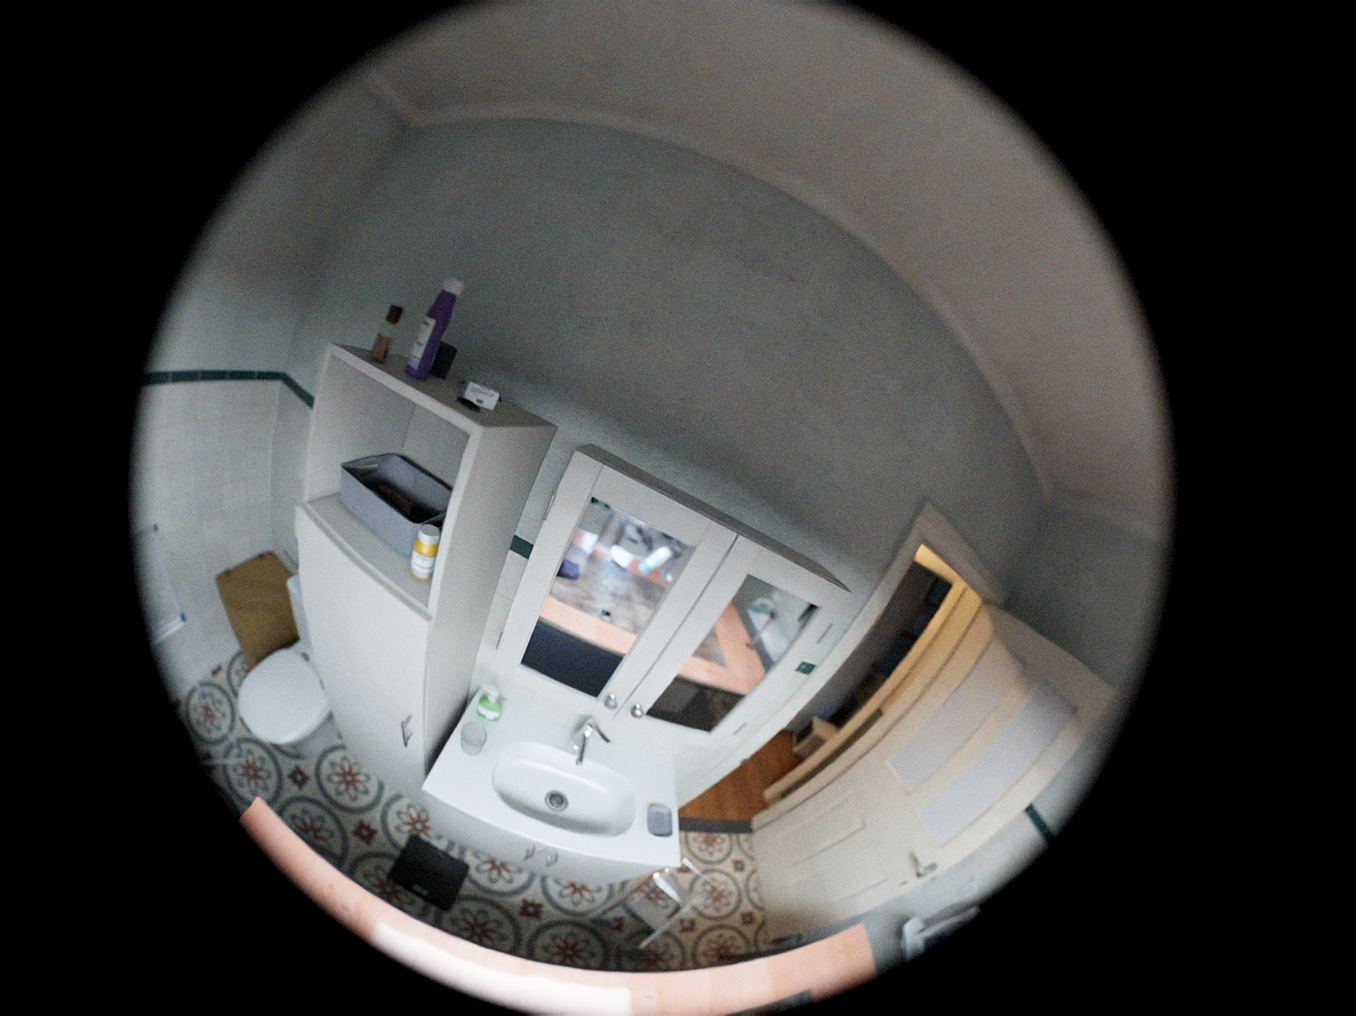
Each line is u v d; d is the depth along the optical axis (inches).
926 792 22.80
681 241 23.86
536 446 24.31
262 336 17.23
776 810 49.09
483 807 19.14
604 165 21.43
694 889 30.41
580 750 29.97
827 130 12.16
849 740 53.35
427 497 25.81
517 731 31.27
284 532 30.42
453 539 16.23
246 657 18.71
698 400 27.23
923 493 29.02
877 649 88.25
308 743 18.30
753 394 27.08
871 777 35.18
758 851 41.25
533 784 28.23
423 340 15.65
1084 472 16.60
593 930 17.01
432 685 19.68
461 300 24.69
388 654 17.20
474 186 21.19
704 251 24.09
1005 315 16.04
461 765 22.49
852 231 22.39
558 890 23.91
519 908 17.25
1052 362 13.57
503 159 20.40
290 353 23.98
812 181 19.64
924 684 39.14
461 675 28.48
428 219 21.82
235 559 20.75
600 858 19.18
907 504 29.30
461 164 19.96
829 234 23.01
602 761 32.86
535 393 27.01
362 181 17.45
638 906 23.64
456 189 21.05
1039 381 17.50
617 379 26.83
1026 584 30.06
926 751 29.05
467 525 17.55
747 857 40.43
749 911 24.42
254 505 25.21
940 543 30.00
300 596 25.24
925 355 25.55
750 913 23.82
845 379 26.57
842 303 24.84
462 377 26.49
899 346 25.53
